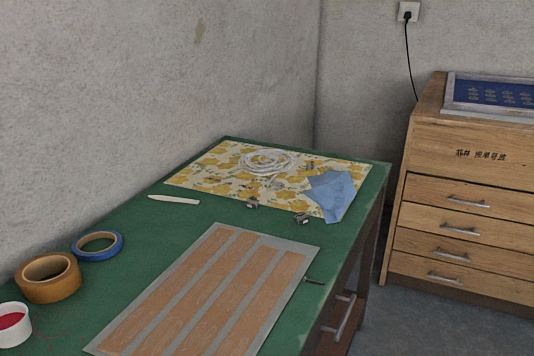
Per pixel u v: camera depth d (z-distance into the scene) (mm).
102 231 953
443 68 2039
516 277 1639
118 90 997
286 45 1833
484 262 1659
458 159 1489
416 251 1757
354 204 1091
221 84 1415
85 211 990
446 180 1545
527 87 1772
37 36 782
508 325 1724
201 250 917
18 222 835
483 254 1643
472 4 1858
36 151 835
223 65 1399
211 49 1313
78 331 723
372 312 1784
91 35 892
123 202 1104
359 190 1155
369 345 1634
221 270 859
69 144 904
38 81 805
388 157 2392
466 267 1705
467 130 1426
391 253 1813
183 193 1139
